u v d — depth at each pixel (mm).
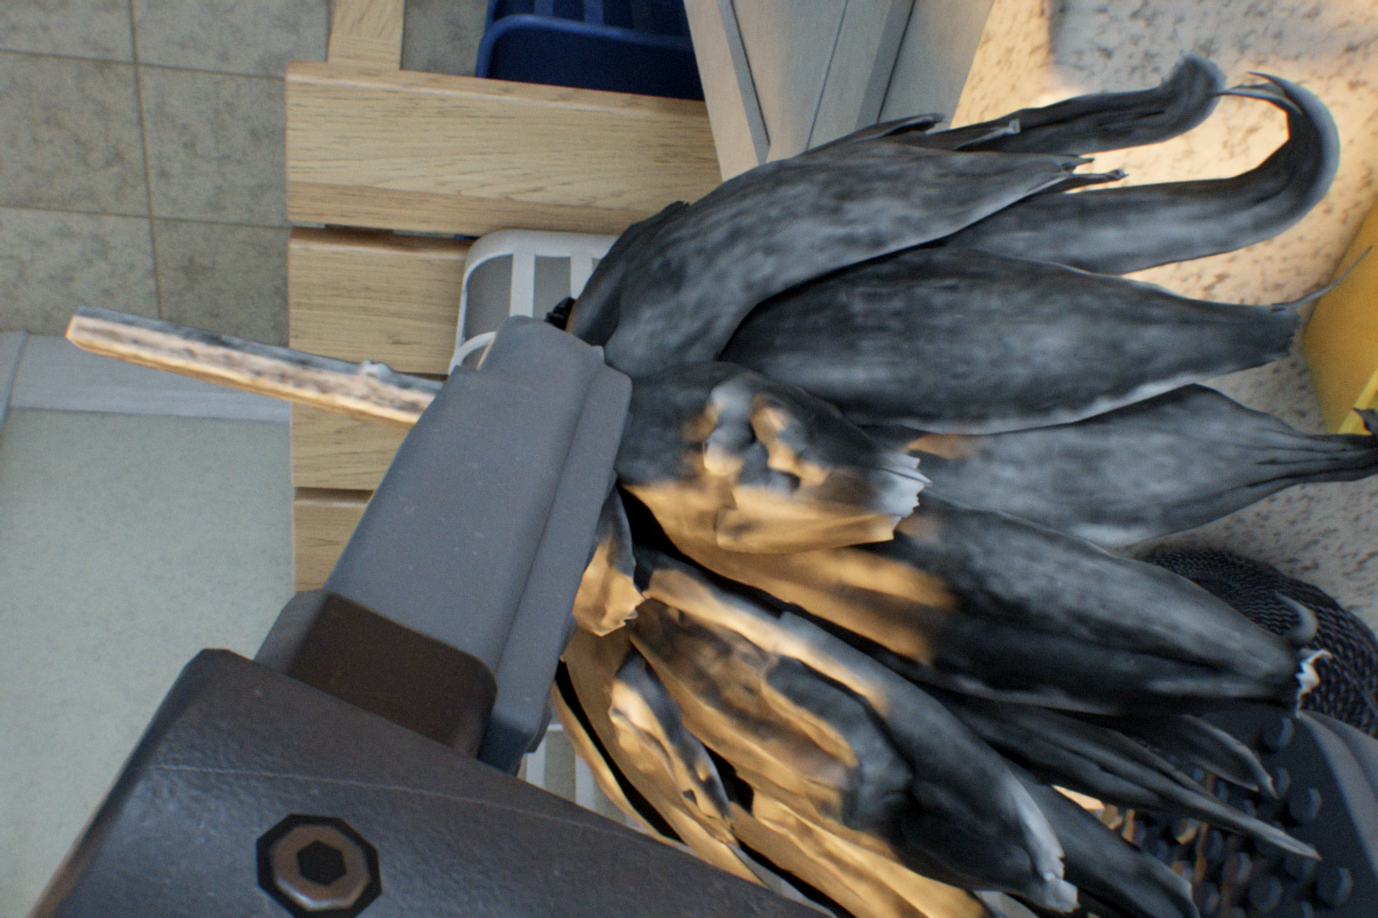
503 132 805
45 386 1315
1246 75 231
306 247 844
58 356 1344
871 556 114
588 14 952
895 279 122
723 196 135
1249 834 106
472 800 59
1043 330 113
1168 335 108
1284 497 306
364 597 75
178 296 1345
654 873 61
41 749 1068
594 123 807
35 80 1178
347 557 77
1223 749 104
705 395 120
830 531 113
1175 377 108
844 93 423
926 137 138
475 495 86
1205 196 119
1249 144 241
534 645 79
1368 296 245
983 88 254
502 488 88
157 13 1150
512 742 75
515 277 807
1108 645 106
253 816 53
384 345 902
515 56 1206
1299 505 309
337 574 76
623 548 123
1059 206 123
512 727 75
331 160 805
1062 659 107
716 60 604
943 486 115
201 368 165
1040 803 113
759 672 119
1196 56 147
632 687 125
